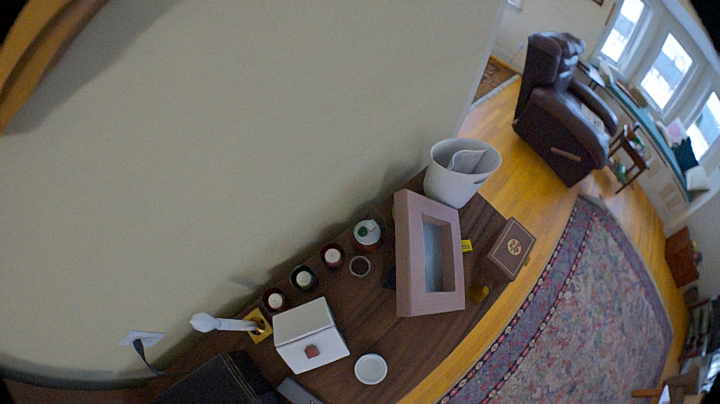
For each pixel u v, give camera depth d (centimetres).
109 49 8.6
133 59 11.1
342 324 54.2
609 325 106.7
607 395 79.1
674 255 103.8
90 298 19.4
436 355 50.2
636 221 144.6
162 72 14.1
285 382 46.0
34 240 8.6
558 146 140.3
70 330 16.6
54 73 5.1
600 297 118.2
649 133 124.3
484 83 217.7
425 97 49.2
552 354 106.7
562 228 145.4
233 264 44.5
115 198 17.5
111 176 15.8
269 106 26.0
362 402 45.7
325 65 26.8
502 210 152.7
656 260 122.3
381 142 51.2
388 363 49.9
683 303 85.5
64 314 15.0
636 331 96.8
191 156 22.8
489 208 66.9
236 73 19.9
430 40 35.0
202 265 37.2
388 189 75.9
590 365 96.4
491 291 56.4
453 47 40.7
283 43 20.8
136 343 31.8
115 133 13.9
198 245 33.3
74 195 12.6
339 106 34.4
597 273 126.9
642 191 161.8
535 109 142.8
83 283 17.5
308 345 38.8
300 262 69.1
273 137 30.1
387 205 67.7
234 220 36.1
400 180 77.6
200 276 38.8
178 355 53.7
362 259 60.0
